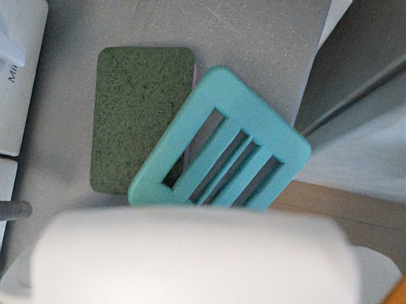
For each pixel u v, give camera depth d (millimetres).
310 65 221
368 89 415
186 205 216
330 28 278
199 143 243
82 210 271
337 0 242
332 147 490
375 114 352
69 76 258
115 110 222
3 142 237
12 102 232
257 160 207
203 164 203
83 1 247
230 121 192
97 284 65
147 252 63
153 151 195
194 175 206
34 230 284
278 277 59
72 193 271
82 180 268
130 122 221
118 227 66
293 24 218
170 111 214
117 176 228
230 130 194
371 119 360
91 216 73
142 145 221
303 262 58
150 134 219
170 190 209
